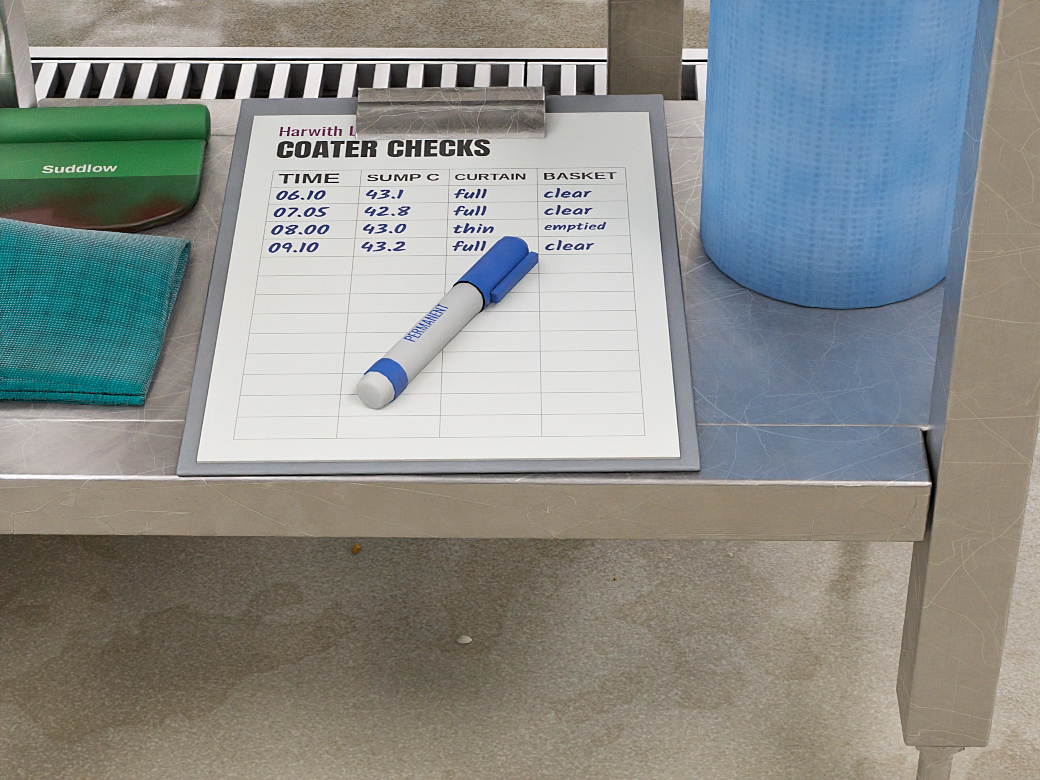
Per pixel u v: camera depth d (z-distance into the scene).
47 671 1.292
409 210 1.187
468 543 1.373
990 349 0.974
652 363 1.083
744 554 1.362
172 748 1.245
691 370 1.086
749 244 1.122
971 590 1.054
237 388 1.071
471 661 1.294
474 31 1.859
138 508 1.040
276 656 1.299
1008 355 0.975
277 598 1.337
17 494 1.036
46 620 1.324
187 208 1.193
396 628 1.316
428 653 1.300
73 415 1.064
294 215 1.185
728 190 1.119
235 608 1.330
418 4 1.895
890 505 1.028
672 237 1.168
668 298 1.127
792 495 1.026
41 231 1.140
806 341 1.103
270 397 1.066
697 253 1.162
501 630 1.314
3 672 1.291
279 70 1.814
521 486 1.027
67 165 1.218
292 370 1.082
